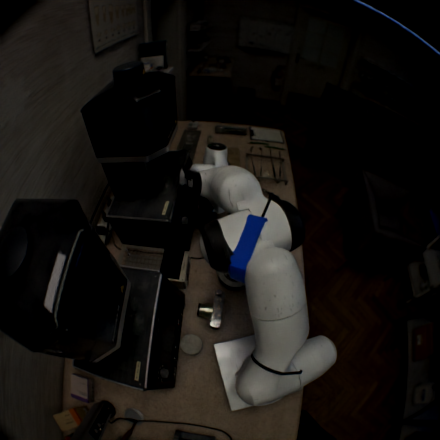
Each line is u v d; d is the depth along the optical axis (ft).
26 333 0.603
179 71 6.927
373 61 7.235
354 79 9.151
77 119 2.301
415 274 5.628
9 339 1.269
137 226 2.766
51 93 1.588
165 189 2.889
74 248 0.851
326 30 7.334
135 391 2.199
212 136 4.396
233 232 1.416
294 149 9.580
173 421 2.029
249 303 1.335
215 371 2.447
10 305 0.623
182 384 2.326
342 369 4.992
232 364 2.454
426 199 9.053
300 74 10.384
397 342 5.254
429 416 2.859
